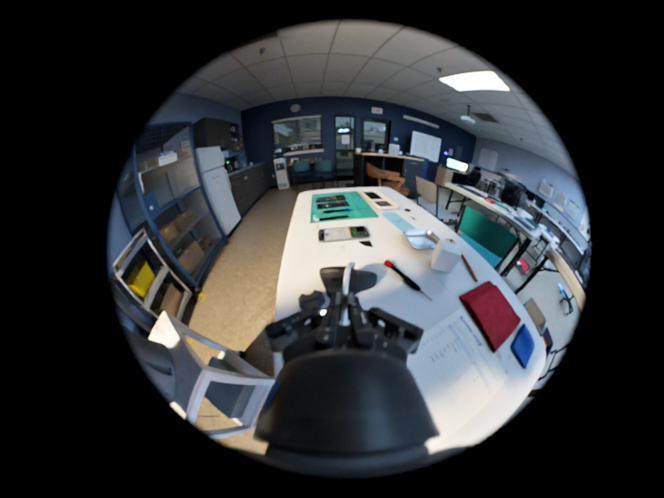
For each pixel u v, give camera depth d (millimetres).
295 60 635
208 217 1299
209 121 913
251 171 2425
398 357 69
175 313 566
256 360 627
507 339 143
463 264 331
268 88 1324
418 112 2869
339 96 2388
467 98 1082
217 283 1083
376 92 2054
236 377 244
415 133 3053
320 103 2465
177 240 760
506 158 2537
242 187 2109
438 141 3245
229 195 1693
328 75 1268
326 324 98
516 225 670
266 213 2332
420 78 1039
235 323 808
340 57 704
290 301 256
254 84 986
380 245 397
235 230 1896
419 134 3078
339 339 88
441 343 181
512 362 97
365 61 805
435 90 1312
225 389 260
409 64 697
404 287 283
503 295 223
